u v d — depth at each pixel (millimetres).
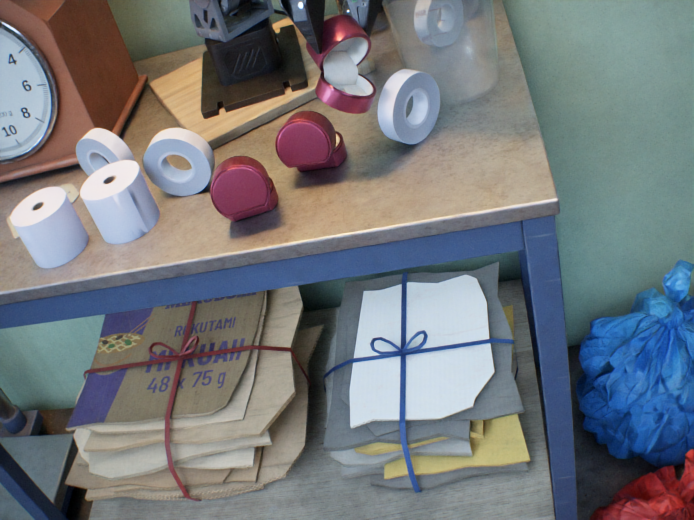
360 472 1135
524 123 780
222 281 768
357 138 833
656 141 1218
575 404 1415
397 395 1120
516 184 709
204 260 742
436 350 1161
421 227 705
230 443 1107
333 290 1453
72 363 1627
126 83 1022
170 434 1114
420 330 1202
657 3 1067
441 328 1194
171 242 773
